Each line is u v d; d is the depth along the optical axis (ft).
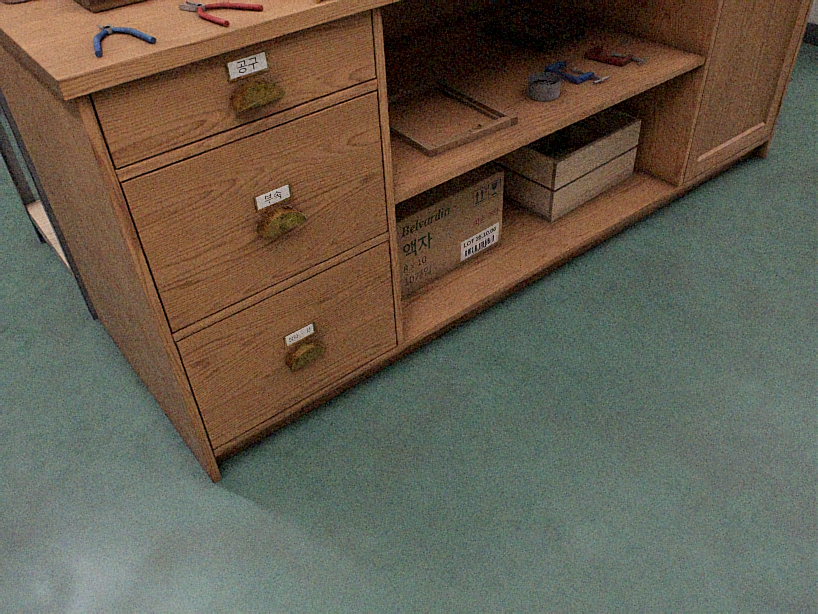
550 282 6.268
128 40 3.255
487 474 4.756
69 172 4.009
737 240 6.605
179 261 3.783
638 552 4.273
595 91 5.591
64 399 5.471
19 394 5.535
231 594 4.195
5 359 5.850
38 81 3.563
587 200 6.687
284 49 3.557
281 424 5.131
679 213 6.988
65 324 6.153
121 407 5.379
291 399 4.871
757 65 6.671
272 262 4.179
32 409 5.407
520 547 4.337
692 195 7.222
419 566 4.274
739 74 6.544
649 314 5.887
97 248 4.407
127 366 5.717
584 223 6.420
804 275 6.173
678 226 6.821
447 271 5.942
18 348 5.945
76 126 3.280
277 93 3.557
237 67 3.447
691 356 5.496
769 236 6.629
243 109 3.484
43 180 5.093
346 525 4.513
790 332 5.644
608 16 6.608
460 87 5.627
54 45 3.255
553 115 5.309
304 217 4.052
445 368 5.527
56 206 5.137
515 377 5.419
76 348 5.910
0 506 4.746
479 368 5.510
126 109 3.218
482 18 6.984
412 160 4.892
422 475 4.776
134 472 4.909
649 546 4.299
